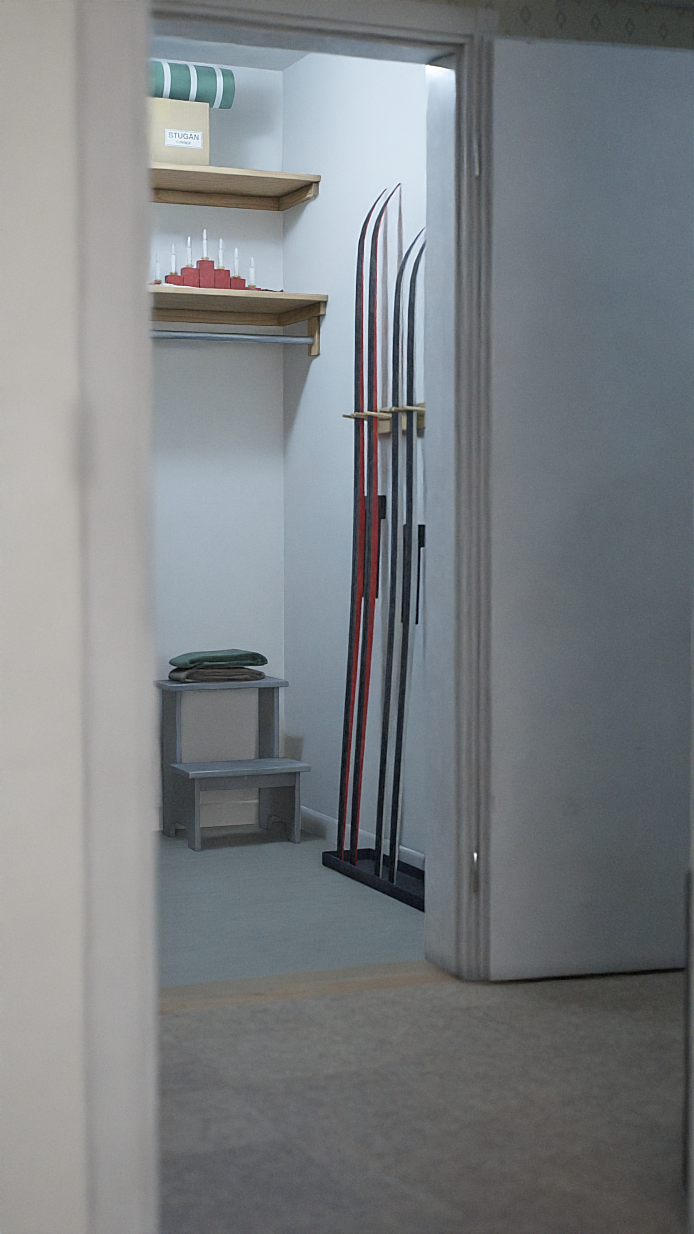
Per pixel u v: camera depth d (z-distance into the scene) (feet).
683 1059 10.982
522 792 12.703
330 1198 8.738
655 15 13.134
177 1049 11.202
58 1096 4.287
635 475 12.805
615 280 12.692
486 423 12.595
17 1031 4.241
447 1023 11.774
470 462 12.718
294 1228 8.368
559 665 12.727
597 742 12.831
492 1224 8.413
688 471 12.908
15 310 4.159
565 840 12.805
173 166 17.726
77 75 4.191
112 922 6.351
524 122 12.461
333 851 17.223
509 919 12.725
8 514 4.175
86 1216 4.328
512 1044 11.300
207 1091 10.377
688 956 8.751
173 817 18.541
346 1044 11.305
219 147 19.066
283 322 19.241
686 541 12.931
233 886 16.189
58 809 4.254
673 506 12.892
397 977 12.874
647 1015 11.958
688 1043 8.761
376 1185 8.908
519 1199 8.722
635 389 12.772
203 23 11.904
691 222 12.819
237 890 16.014
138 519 6.363
